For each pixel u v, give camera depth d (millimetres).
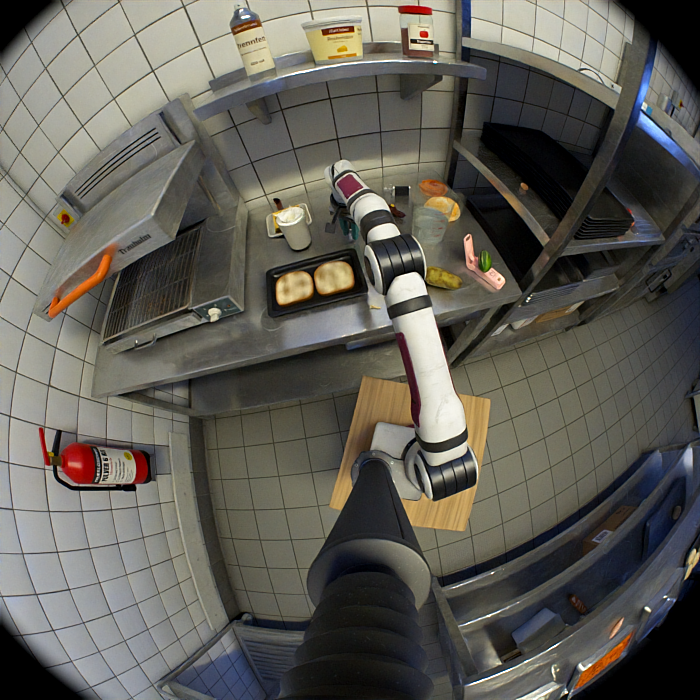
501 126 554
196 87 399
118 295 674
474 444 562
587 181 256
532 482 1011
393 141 703
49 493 347
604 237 414
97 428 683
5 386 301
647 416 863
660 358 962
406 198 762
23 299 410
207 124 523
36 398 427
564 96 388
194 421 1383
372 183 820
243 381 1330
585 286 786
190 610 613
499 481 1067
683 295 1004
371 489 173
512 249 817
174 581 662
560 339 1294
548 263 472
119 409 837
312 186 843
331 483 1232
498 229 865
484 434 566
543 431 1111
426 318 279
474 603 651
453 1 189
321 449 1315
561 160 469
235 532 1163
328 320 620
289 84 331
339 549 77
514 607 416
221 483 1301
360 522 98
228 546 1125
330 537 95
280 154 695
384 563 71
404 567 69
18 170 239
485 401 599
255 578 1022
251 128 581
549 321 1167
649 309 1146
